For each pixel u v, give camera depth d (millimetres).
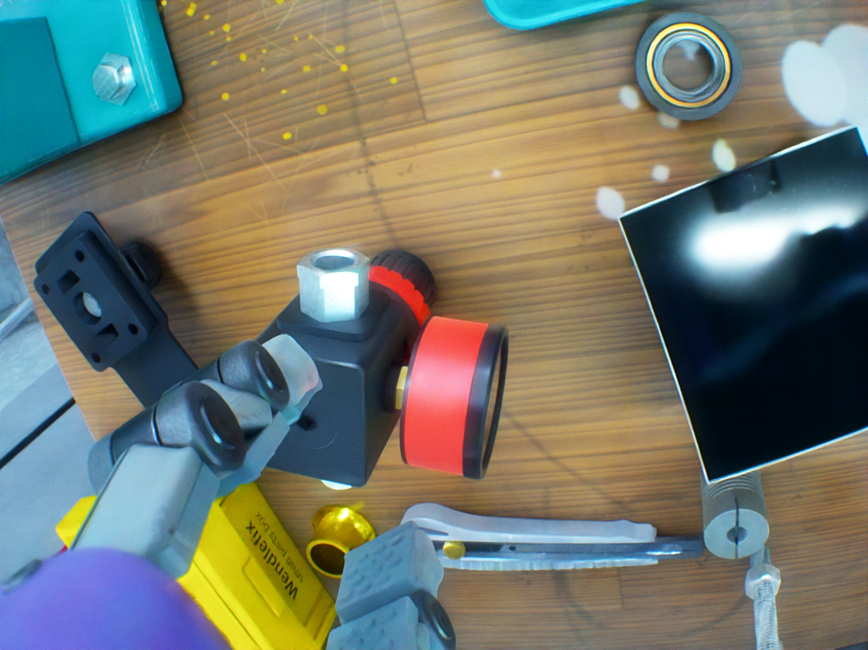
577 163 233
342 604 128
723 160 218
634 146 225
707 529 242
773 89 203
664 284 178
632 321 253
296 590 342
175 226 286
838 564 276
